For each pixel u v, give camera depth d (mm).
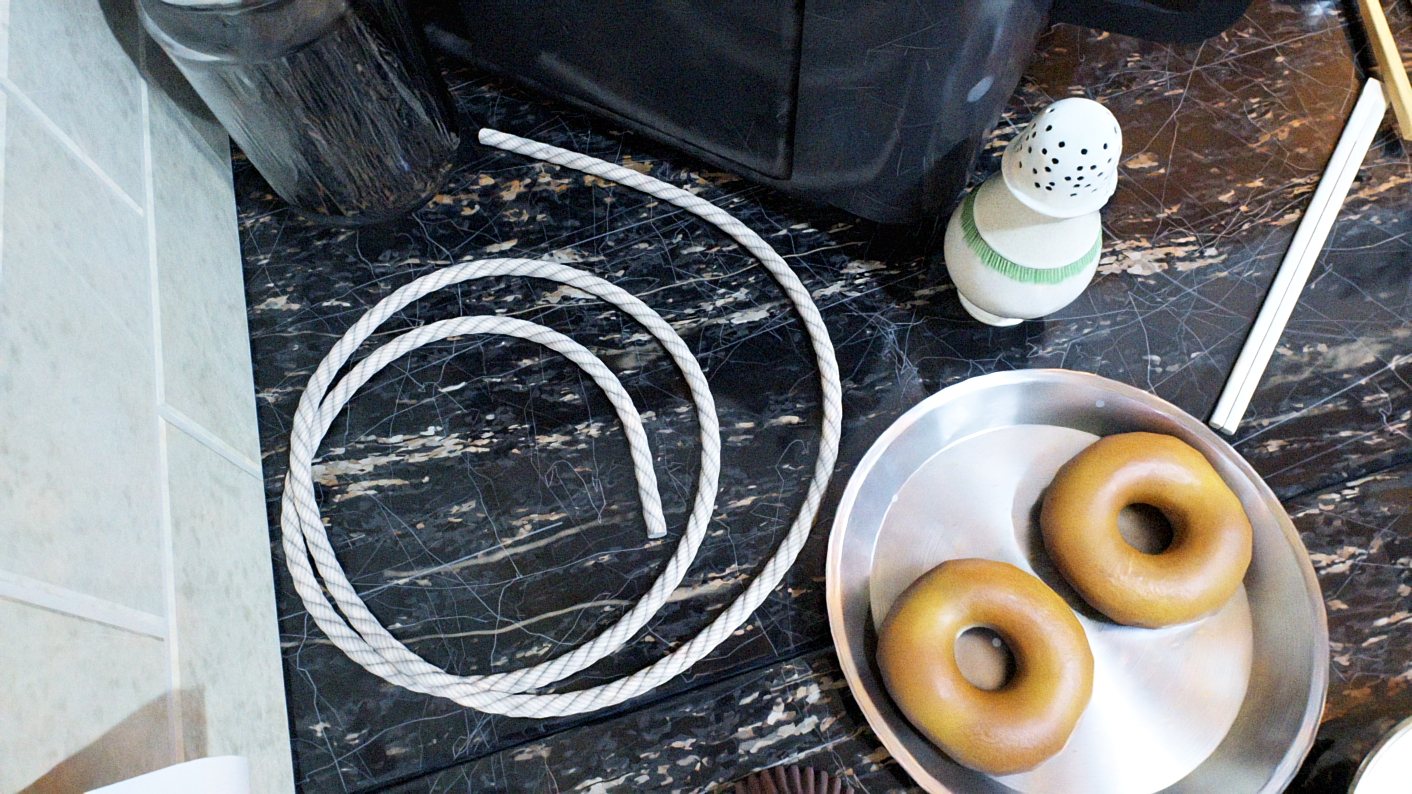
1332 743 341
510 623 371
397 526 390
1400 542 370
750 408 405
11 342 257
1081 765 339
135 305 332
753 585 366
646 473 387
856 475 371
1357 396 396
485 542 385
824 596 370
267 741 337
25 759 219
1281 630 348
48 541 249
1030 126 327
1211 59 474
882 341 416
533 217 451
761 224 444
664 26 371
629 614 364
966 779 333
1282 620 349
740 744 349
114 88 364
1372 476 382
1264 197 439
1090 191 326
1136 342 410
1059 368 407
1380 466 385
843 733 349
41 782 222
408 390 416
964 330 416
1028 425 394
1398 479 380
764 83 370
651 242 442
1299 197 438
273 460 404
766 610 369
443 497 394
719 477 393
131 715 263
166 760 274
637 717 355
